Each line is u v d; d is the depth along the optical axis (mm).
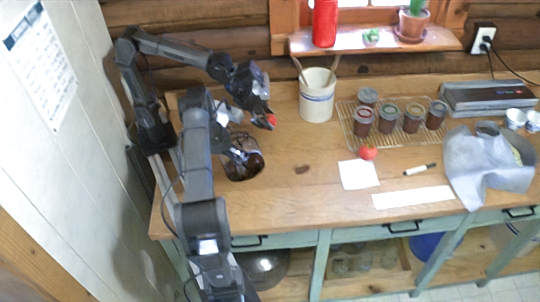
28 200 749
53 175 859
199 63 1040
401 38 1246
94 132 1120
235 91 1097
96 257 1047
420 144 1319
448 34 1283
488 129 1314
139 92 1149
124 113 1389
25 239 700
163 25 1268
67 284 840
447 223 1248
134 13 1226
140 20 1244
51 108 867
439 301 1774
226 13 1253
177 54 1025
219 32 1326
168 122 1386
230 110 900
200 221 585
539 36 1375
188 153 674
